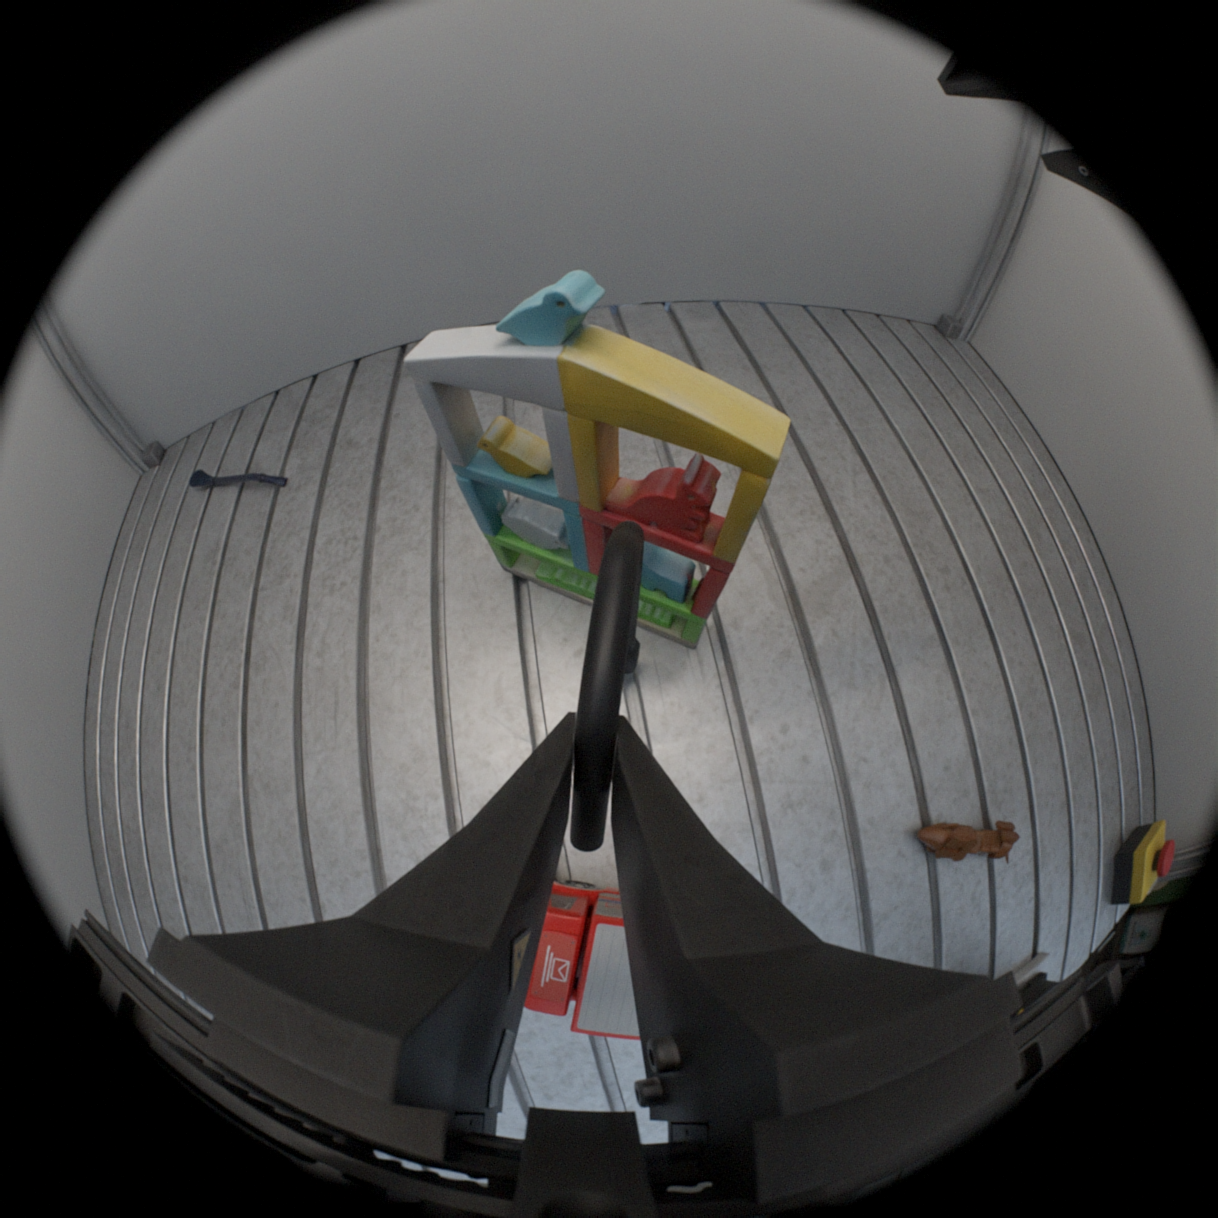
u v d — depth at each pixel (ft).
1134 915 1.147
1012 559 1.053
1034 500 1.169
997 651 0.957
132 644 0.972
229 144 0.387
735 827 0.821
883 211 1.052
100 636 0.982
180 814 0.772
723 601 1.010
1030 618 0.976
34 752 0.470
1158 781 0.651
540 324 0.401
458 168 0.863
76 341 0.547
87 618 0.951
